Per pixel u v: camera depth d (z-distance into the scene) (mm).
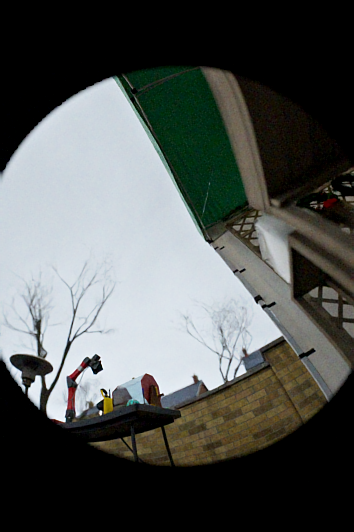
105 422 972
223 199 2127
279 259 759
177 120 1544
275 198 519
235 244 1779
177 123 1557
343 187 1292
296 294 771
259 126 403
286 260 700
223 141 1945
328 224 393
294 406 1528
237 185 2074
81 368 1517
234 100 381
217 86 394
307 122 414
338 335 592
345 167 481
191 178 1884
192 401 2004
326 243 392
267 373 1872
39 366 2708
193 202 2024
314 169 511
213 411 1853
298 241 521
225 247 1803
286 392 1657
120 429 1170
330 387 724
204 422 1809
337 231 368
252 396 1786
